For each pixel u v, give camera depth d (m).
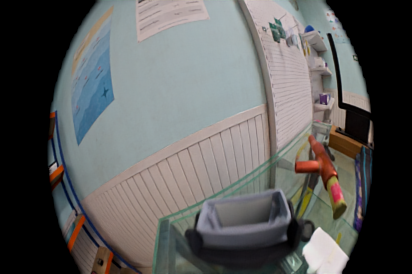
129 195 0.447
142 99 0.369
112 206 0.417
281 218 0.057
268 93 0.508
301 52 0.487
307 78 0.575
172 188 0.514
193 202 0.573
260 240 0.059
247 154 0.597
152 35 0.293
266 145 0.630
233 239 0.065
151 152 0.439
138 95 0.357
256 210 0.083
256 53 0.454
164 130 0.435
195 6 0.294
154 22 0.268
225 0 0.309
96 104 0.265
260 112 0.546
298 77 0.530
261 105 0.537
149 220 0.522
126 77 0.311
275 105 0.501
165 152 0.453
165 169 0.479
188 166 0.511
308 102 0.642
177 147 0.464
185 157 0.495
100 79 0.240
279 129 0.567
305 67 0.539
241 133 0.550
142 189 0.465
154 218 0.528
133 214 0.479
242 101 0.506
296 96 0.562
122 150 0.386
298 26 0.394
